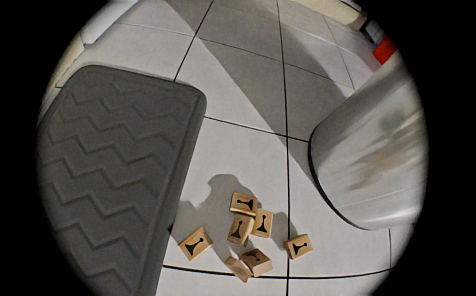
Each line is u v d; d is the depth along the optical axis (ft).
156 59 1.591
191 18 2.037
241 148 1.383
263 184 1.294
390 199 0.895
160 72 1.531
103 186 1.002
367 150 0.941
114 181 1.031
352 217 1.217
